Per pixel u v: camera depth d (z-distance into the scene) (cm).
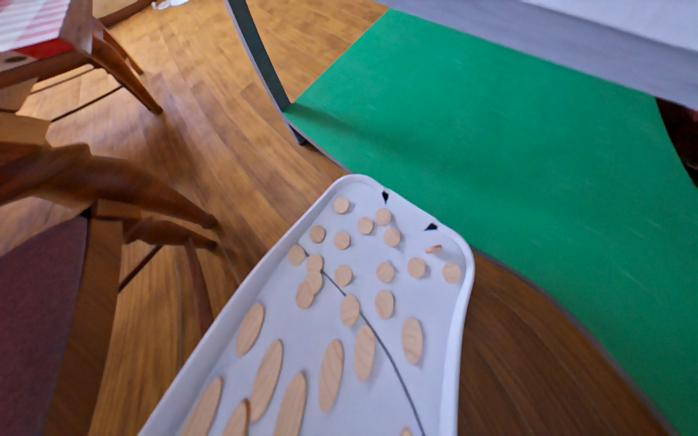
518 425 39.6
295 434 18.4
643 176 49.9
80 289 30.5
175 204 50.8
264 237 61.4
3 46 27.1
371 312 22.4
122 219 38.6
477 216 50.1
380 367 19.8
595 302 35.8
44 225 67.1
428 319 21.8
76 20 34.8
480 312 47.4
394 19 115.8
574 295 36.3
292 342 21.0
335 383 19.3
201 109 101.2
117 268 33.8
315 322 21.8
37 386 25.6
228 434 18.7
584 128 64.3
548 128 66.5
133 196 42.7
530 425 39.7
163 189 48.3
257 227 63.6
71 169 35.8
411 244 28.7
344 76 89.2
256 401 19.3
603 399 41.5
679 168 50.6
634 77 12.9
